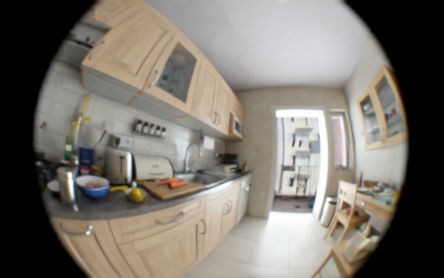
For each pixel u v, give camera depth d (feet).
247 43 3.452
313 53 2.658
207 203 2.283
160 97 1.994
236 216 4.272
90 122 1.192
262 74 5.412
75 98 0.670
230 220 3.646
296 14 1.201
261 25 2.331
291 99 5.768
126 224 0.727
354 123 3.017
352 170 2.984
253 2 1.330
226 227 3.313
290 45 2.861
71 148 0.599
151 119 2.821
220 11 1.927
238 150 6.991
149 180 1.945
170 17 1.946
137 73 1.408
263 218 5.313
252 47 3.634
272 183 5.613
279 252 2.264
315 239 2.185
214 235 2.542
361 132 2.378
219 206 2.807
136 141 2.414
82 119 0.974
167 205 1.243
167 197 1.359
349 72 2.100
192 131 4.515
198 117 3.191
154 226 1.074
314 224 3.336
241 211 4.842
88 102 1.050
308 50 2.653
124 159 1.362
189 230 1.702
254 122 6.798
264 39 3.018
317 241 1.998
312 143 7.286
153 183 1.735
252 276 1.382
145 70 1.540
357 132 2.779
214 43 3.639
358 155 2.661
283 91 6.080
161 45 1.675
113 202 0.724
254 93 7.085
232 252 2.653
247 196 5.762
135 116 2.341
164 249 1.072
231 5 1.615
